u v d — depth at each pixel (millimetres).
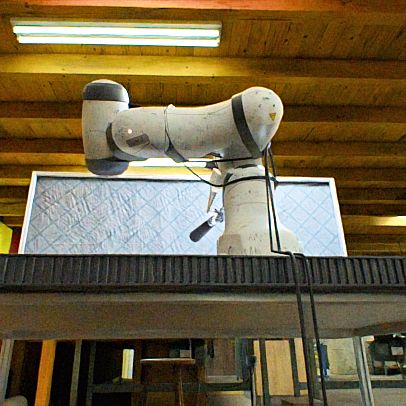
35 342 3260
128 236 1889
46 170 4557
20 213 5632
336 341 10031
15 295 502
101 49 2861
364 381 1648
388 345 2682
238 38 2775
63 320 1179
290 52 2908
